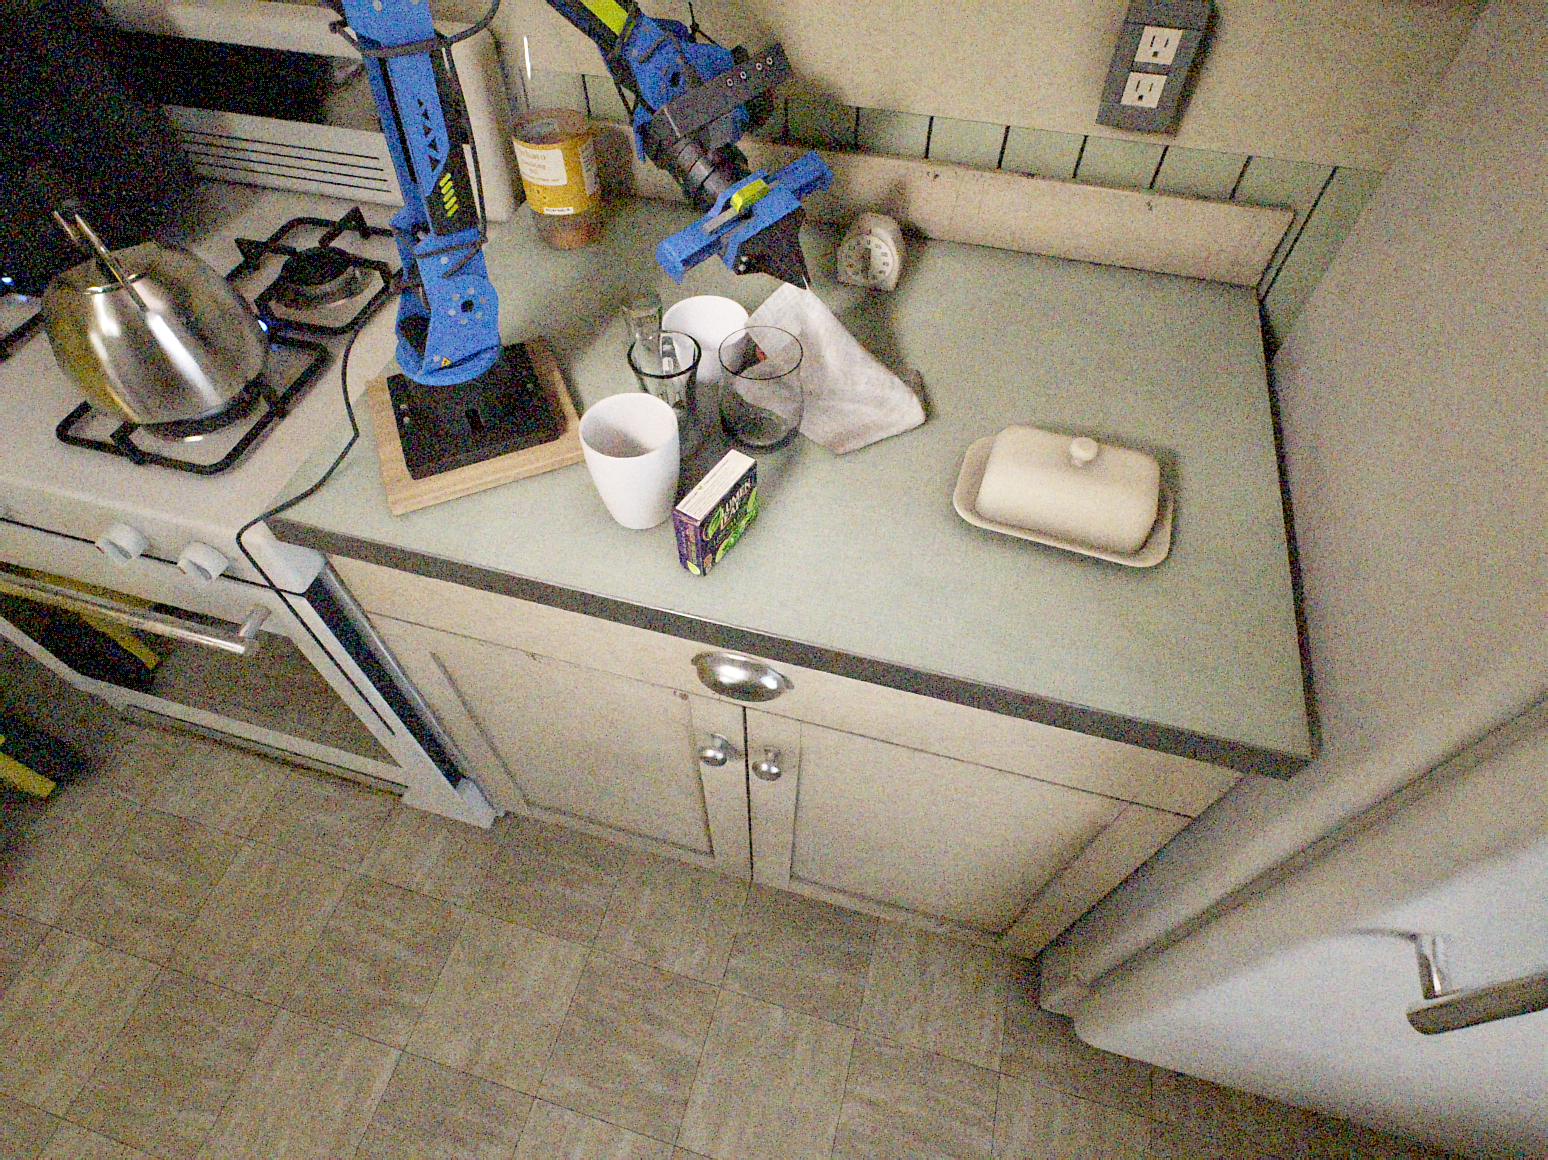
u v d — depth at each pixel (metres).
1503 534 0.506
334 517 0.760
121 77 0.965
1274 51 0.793
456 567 0.736
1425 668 0.551
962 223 0.994
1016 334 0.909
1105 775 0.770
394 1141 1.235
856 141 0.983
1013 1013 1.330
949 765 0.841
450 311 0.698
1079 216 0.949
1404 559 0.603
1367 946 0.614
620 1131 1.241
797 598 0.701
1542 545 0.473
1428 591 0.567
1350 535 0.686
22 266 0.972
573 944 1.400
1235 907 0.771
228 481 0.846
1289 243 0.926
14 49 0.851
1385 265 0.728
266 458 0.865
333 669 1.012
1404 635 0.582
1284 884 0.671
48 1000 1.354
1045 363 0.879
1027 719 0.672
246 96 1.067
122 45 0.981
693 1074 1.284
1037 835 0.934
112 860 1.490
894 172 0.969
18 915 1.434
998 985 1.355
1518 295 0.542
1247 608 0.691
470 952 1.394
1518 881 0.486
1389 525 0.632
